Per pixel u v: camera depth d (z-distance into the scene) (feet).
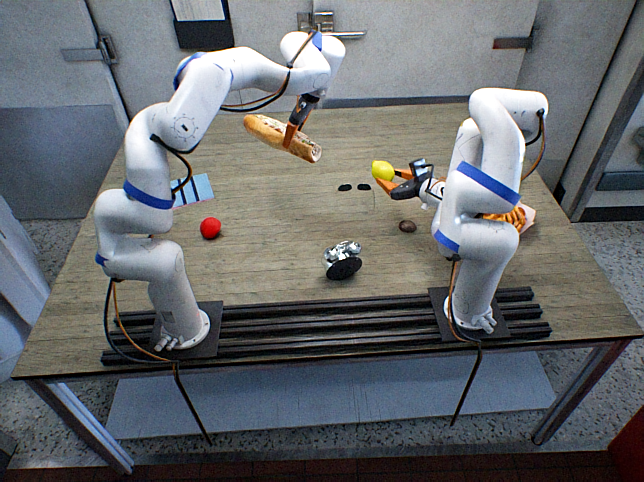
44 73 6.883
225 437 5.878
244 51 3.108
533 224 4.924
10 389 6.415
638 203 8.382
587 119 7.984
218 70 2.807
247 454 5.716
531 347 4.012
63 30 6.448
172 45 6.862
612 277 7.699
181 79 2.931
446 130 6.339
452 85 7.179
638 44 6.648
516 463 5.587
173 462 5.663
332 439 5.835
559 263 4.509
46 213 8.849
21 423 6.059
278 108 7.644
